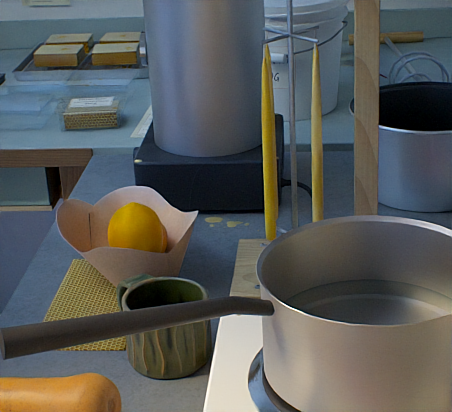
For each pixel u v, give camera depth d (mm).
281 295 838
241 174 1262
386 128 1216
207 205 1284
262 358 835
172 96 1256
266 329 765
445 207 1255
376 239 854
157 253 1053
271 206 1052
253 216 1279
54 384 854
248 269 1108
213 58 1223
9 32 2106
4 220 2314
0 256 2354
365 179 1049
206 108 1248
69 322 677
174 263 1089
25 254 2346
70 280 1140
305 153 1475
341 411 725
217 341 877
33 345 664
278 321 738
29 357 997
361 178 1049
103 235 1188
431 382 715
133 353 952
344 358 706
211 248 1201
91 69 1868
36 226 2313
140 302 990
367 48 991
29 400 852
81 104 1619
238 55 1233
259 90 1278
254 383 805
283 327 733
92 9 2089
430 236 830
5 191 1634
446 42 1998
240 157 1268
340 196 1324
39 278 1152
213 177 1267
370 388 711
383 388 710
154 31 1240
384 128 1218
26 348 662
